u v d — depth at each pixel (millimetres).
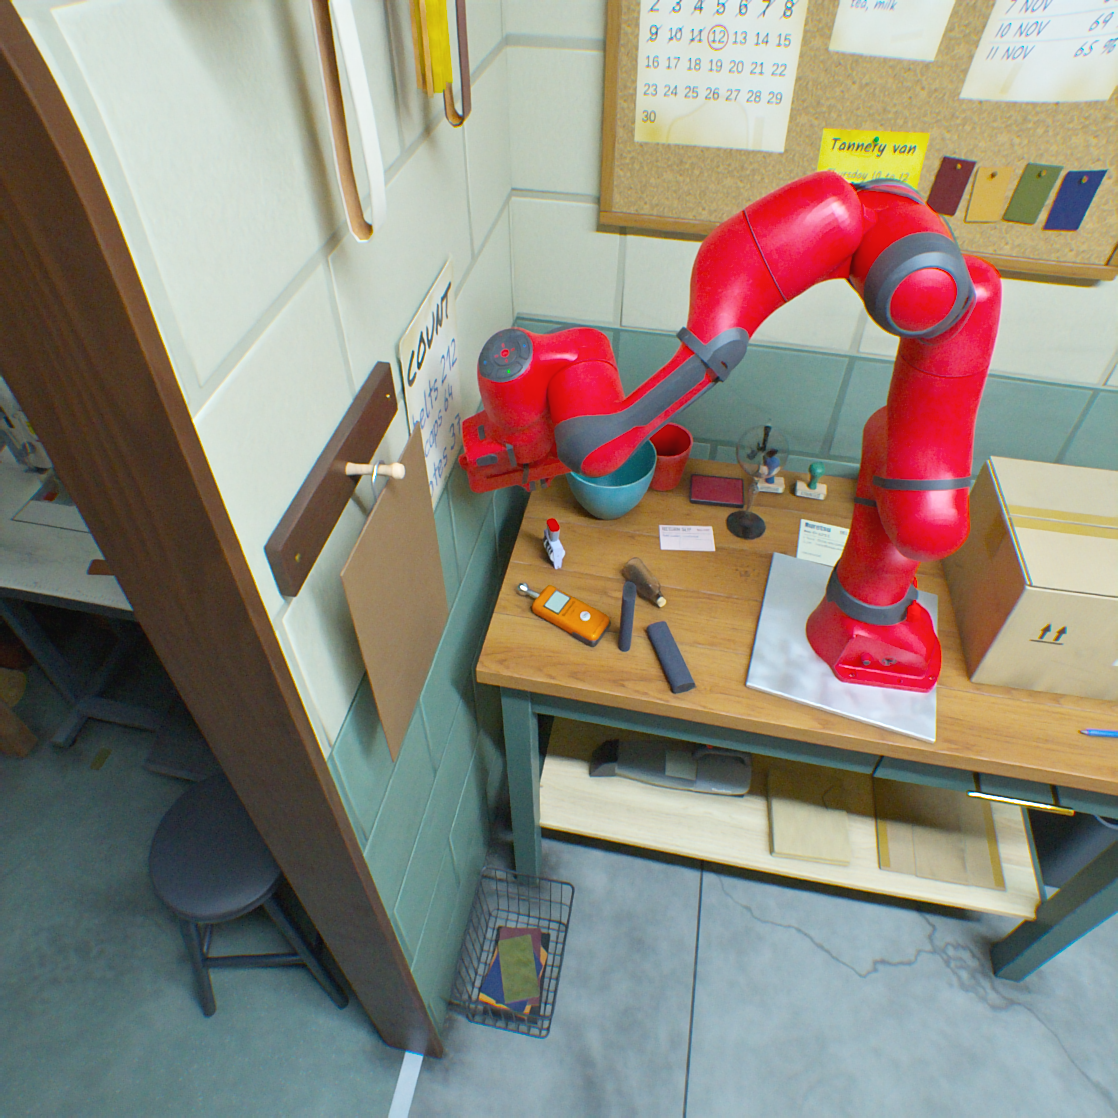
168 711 2064
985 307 854
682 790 1821
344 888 1034
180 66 483
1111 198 1159
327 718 851
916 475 982
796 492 1562
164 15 467
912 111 1129
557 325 1505
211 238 538
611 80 1176
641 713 1342
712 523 1516
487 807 1892
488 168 1183
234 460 605
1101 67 1064
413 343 939
